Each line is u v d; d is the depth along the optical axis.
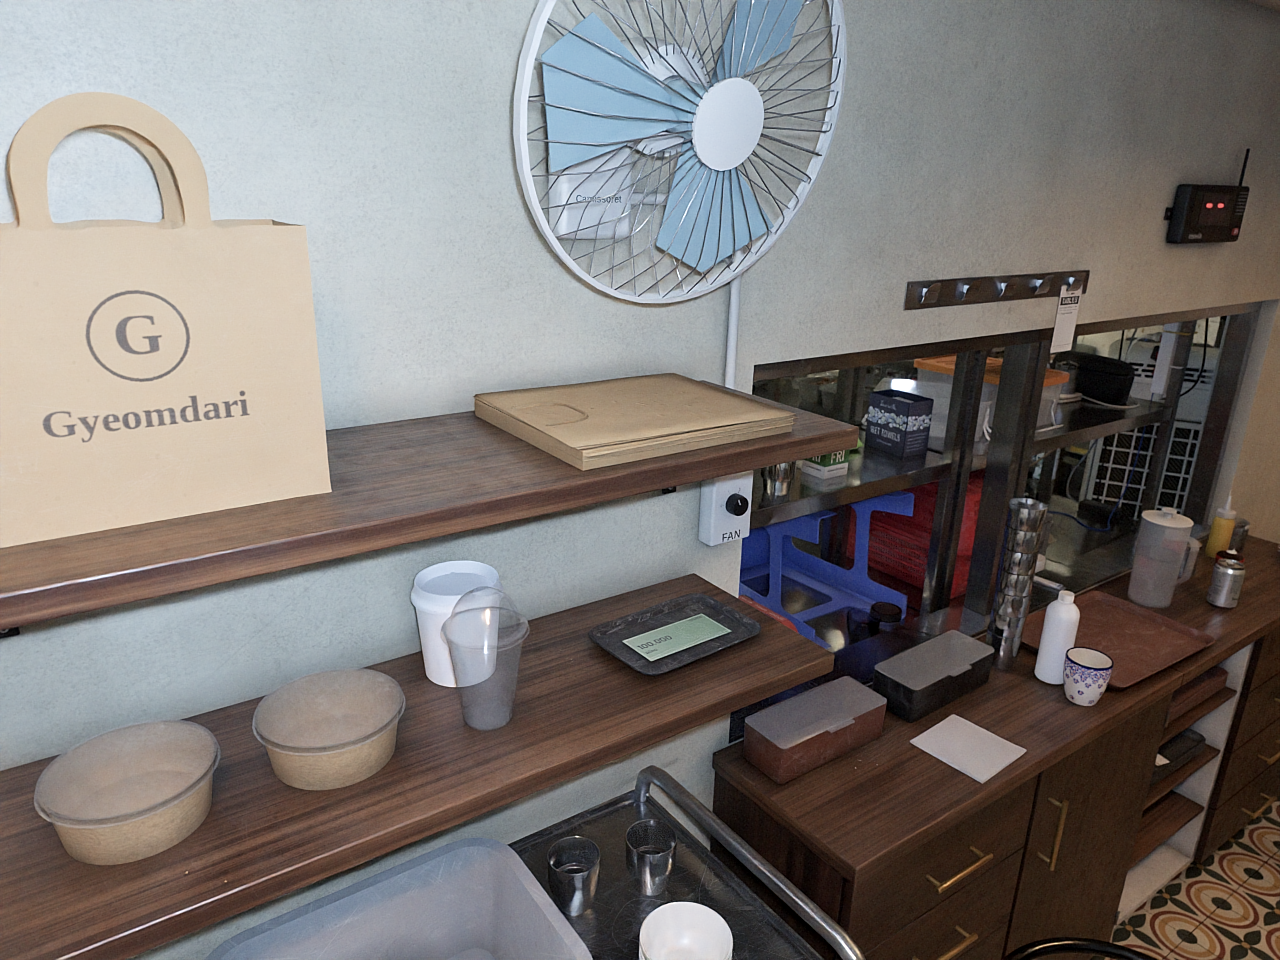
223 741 0.984
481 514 0.820
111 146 0.842
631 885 1.274
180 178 0.690
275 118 0.916
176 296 0.712
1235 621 2.153
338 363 1.024
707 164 0.907
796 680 1.168
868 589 2.329
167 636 0.999
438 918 1.124
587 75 0.858
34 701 0.938
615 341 1.237
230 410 0.759
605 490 0.896
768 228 1.006
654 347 1.279
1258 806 2.615
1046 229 1.756
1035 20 1.561
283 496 0.805
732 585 1.517
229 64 0.879
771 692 1.144
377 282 1.023
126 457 0.724
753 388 1.954
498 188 1.076
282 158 0.930
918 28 1.404
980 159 1.580
